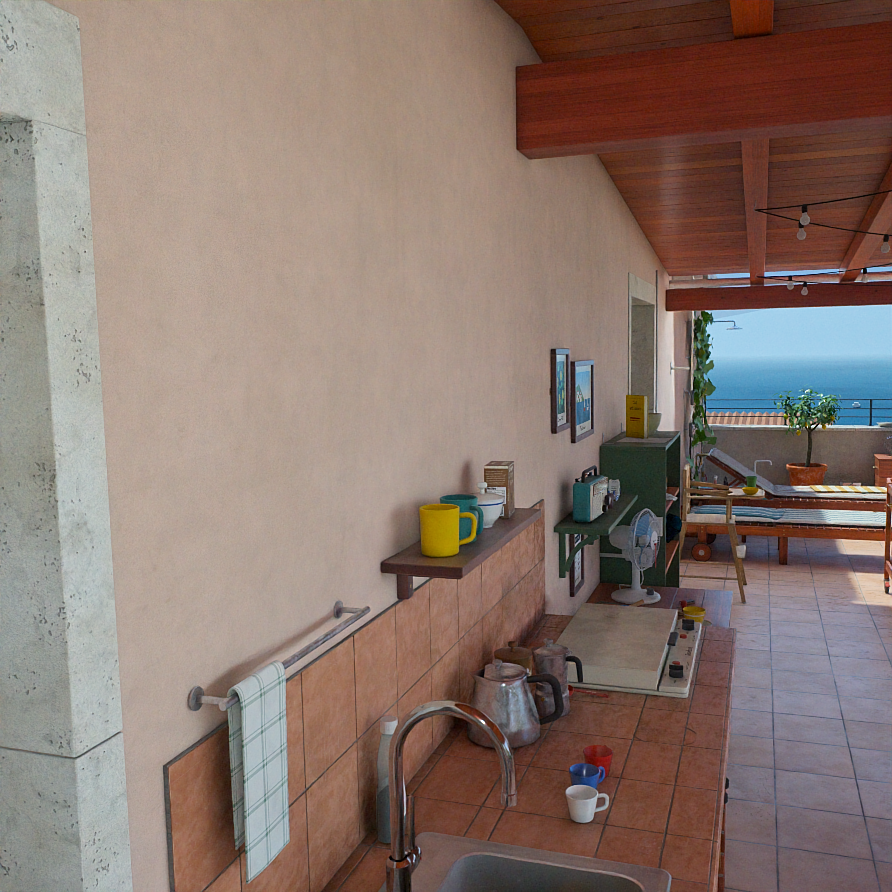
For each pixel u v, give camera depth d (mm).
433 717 2071
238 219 1284
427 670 2034
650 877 1567
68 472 965
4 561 984
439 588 2095
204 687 1224
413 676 1946
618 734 2155
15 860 1027
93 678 1007
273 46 1367
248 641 1328
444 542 1810
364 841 1705
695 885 1546
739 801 3636
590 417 3925
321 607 1549
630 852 1651
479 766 2004
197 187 1190
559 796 1863
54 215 940
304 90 1461
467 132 2265
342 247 1603
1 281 944
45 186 927
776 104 2471
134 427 1078
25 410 952
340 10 1580
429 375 2035
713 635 2878
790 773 3865
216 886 1243
